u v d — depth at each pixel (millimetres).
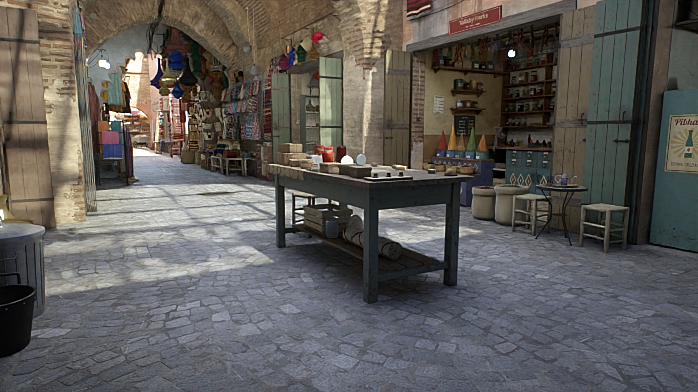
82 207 5420
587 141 4533
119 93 15499
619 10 4178
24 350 2222
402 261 3056
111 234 4753
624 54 4166
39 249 2610
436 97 7443
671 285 3183
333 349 2235
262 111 11641
